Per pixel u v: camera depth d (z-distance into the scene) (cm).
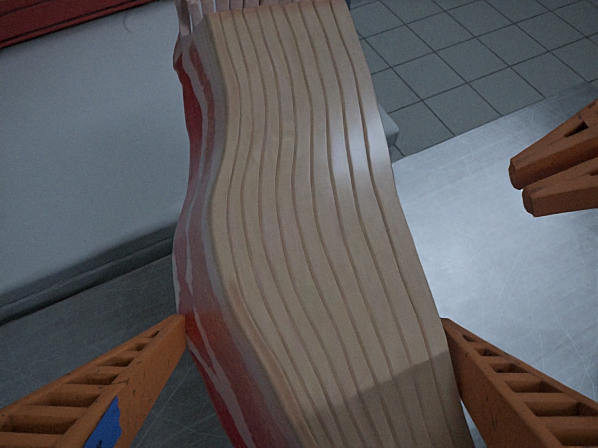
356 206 12.7
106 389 8.8
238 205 12.7
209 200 12.9
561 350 23.8
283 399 10.7
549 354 23.7
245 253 12.1
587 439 7.4
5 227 30.6
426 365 10.9
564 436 7.4
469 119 149.1
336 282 11.9
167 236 31.6
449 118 149.7
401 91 157.5
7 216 31.1
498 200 29.1
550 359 23.5
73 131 35.4
